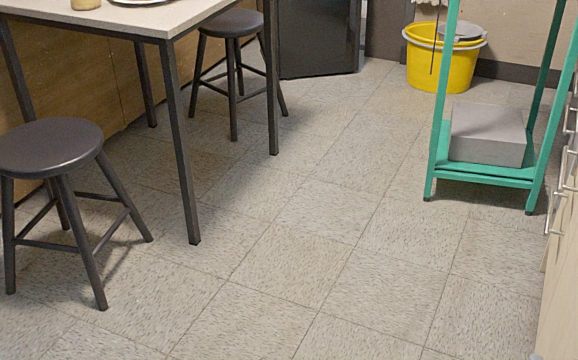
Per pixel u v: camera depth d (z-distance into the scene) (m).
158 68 2.587
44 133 1.577
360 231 1.908
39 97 2.005
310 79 2.911
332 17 2.753
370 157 2.289
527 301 1.639
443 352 1.495
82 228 1.533
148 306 1.643
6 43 1.721
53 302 1.661
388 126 2.497
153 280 1.730
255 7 3.284
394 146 2.357
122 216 1.728
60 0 1.607
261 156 2.306
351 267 1.765
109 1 1.594
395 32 3.001
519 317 1.590
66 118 1.642
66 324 1.591
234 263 1.787
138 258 1.812
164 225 1.948
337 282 1.712
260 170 2.222
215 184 2.147
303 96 2.751
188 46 2.763
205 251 1.835
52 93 2.055
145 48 2.472
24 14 1.572
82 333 1.564
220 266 1.777
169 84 1.534
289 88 2.827
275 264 1.781
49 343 1.537
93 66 2.211
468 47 2.591
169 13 1.501
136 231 1.924
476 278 1.719
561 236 1.349
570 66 1.650
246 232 1.911
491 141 1.904
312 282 1.714
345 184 2.136
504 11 2.696
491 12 2.723
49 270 1.772
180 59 2.727
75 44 2.101
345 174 2.191
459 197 2.059
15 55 1.760
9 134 1.570
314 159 2.282
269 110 2.195
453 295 1.663
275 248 1.843
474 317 1.593
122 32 1.515
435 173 1.964
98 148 1.525
